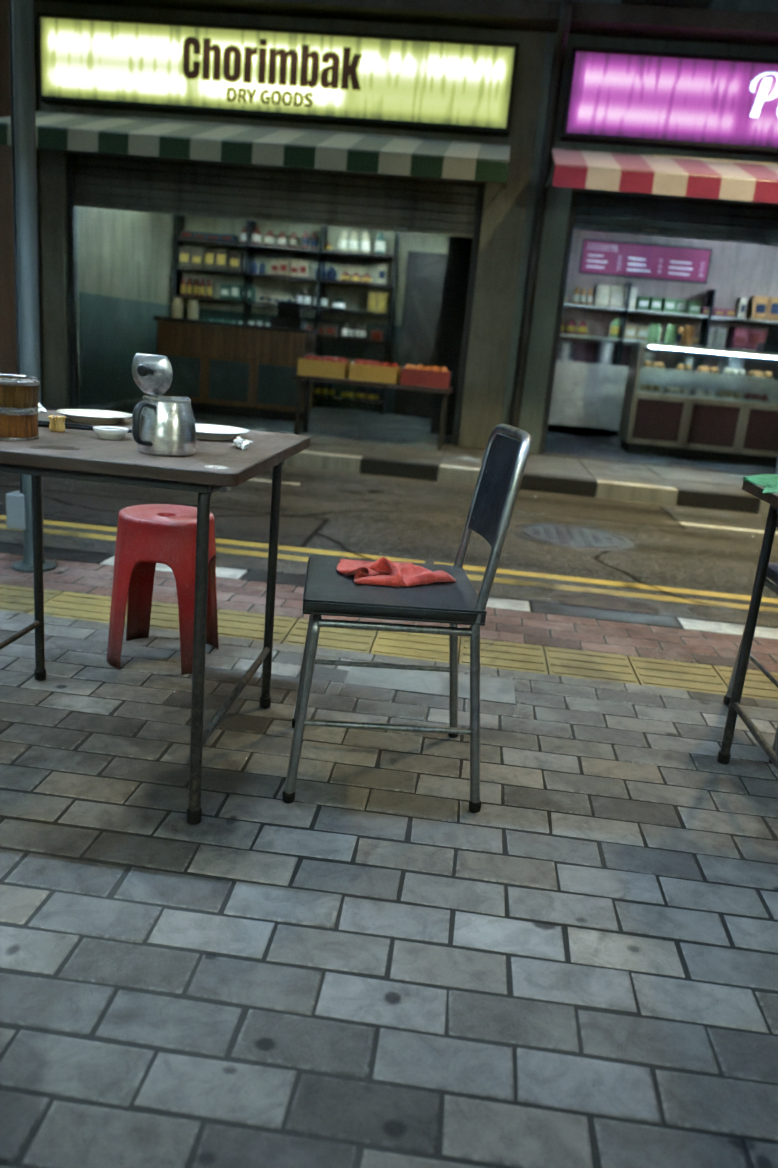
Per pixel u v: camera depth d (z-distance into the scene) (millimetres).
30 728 2224
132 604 2856
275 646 2963
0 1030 1287
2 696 2392
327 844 1832
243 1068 1258
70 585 3430
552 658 3094
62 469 1640
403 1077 1268
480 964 1515
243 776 2080
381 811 1983
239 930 1547
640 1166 1160
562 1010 1424
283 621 3232
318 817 1935
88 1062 1245
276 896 1647
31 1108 1164
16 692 2425
